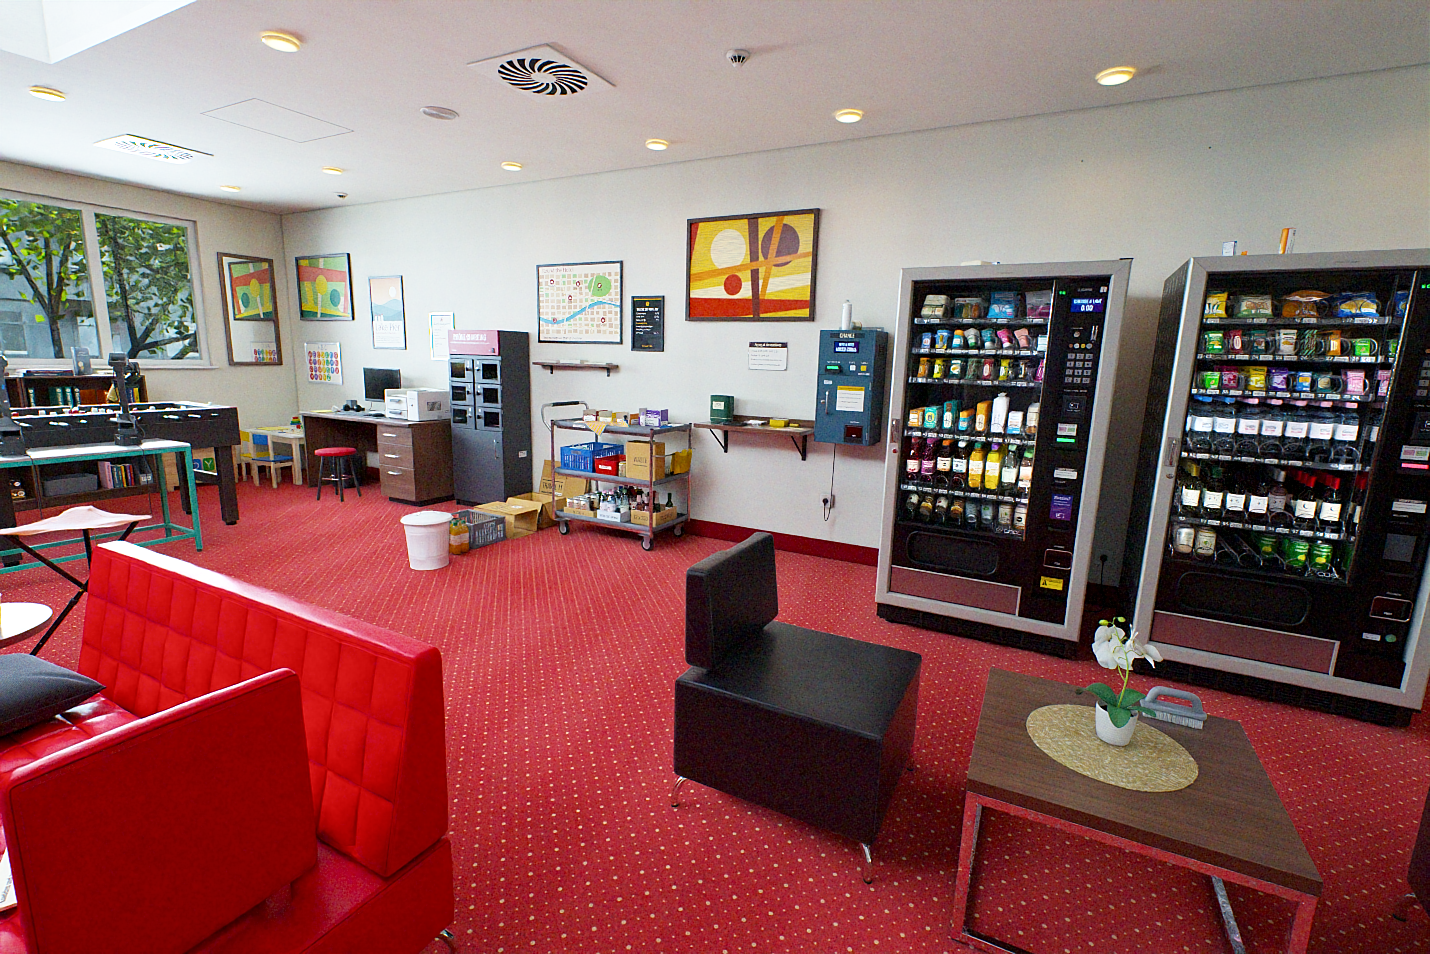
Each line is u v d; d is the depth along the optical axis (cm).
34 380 544.6
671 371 499.6
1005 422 334.1
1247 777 153.6
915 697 212.3
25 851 90.2
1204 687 288.8
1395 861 188.5
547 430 567.7
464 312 593.4
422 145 448.0
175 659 170.2
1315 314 269.4
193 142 455.7
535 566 426.3
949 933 160.6
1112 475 372.0
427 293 612.3
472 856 180.8
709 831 192.8
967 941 157.0
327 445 654.2
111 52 316.6
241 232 668.8
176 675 169.9
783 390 458.7
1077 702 185.7
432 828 138.3
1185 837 133.3
